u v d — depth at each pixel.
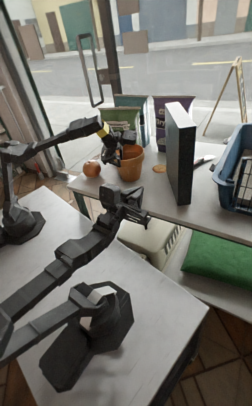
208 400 0.881
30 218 0.983
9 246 0.944
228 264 1.060
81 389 0.540
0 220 1.090
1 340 0.330
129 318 0.644
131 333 0.620
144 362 0.564
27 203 1.171
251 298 1.007
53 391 0.545
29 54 1.567
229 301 1.009
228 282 1.033
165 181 0.918
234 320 1.084
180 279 1.124
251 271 1.021
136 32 1.119
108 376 0.552
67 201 2.019
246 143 0.977
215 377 0.931
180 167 0.683
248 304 0.989
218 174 0.691
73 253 0.475
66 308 0.518
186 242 1.299
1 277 0.826
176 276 1.140
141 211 0.558
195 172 0.939
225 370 0.944
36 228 0.997
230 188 0.660
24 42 1.525
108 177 0.999
